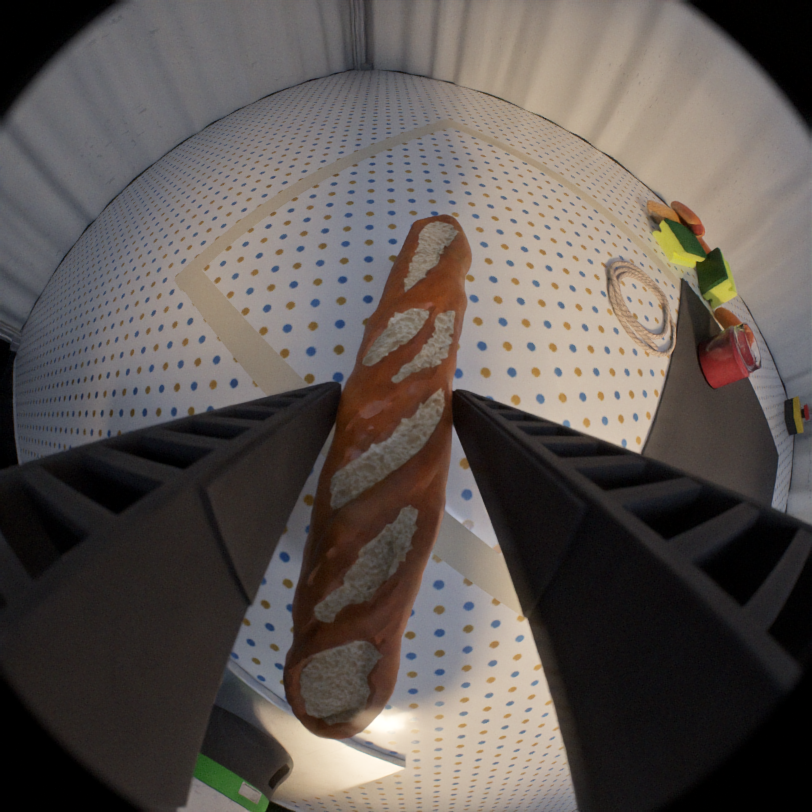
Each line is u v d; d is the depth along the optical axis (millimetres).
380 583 66
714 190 198
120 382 200
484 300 227
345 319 218
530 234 251
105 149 186
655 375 218
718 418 206
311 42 295
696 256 239
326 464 81
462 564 177
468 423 79
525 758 107
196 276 229
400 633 65
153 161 320
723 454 195
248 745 85
